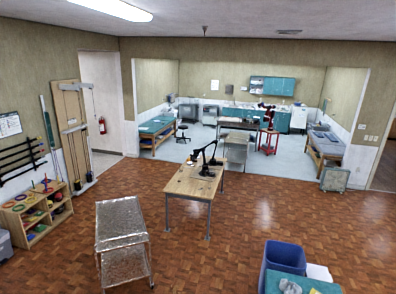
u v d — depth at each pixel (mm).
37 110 3540
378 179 5582
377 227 3898
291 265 2742
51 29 3592
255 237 3609
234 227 3817
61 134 4000
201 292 2714
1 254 2940
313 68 8319
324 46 4350
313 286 2139
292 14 2264
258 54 4693
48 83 3669
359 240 3595
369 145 4742
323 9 1997
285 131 8753
